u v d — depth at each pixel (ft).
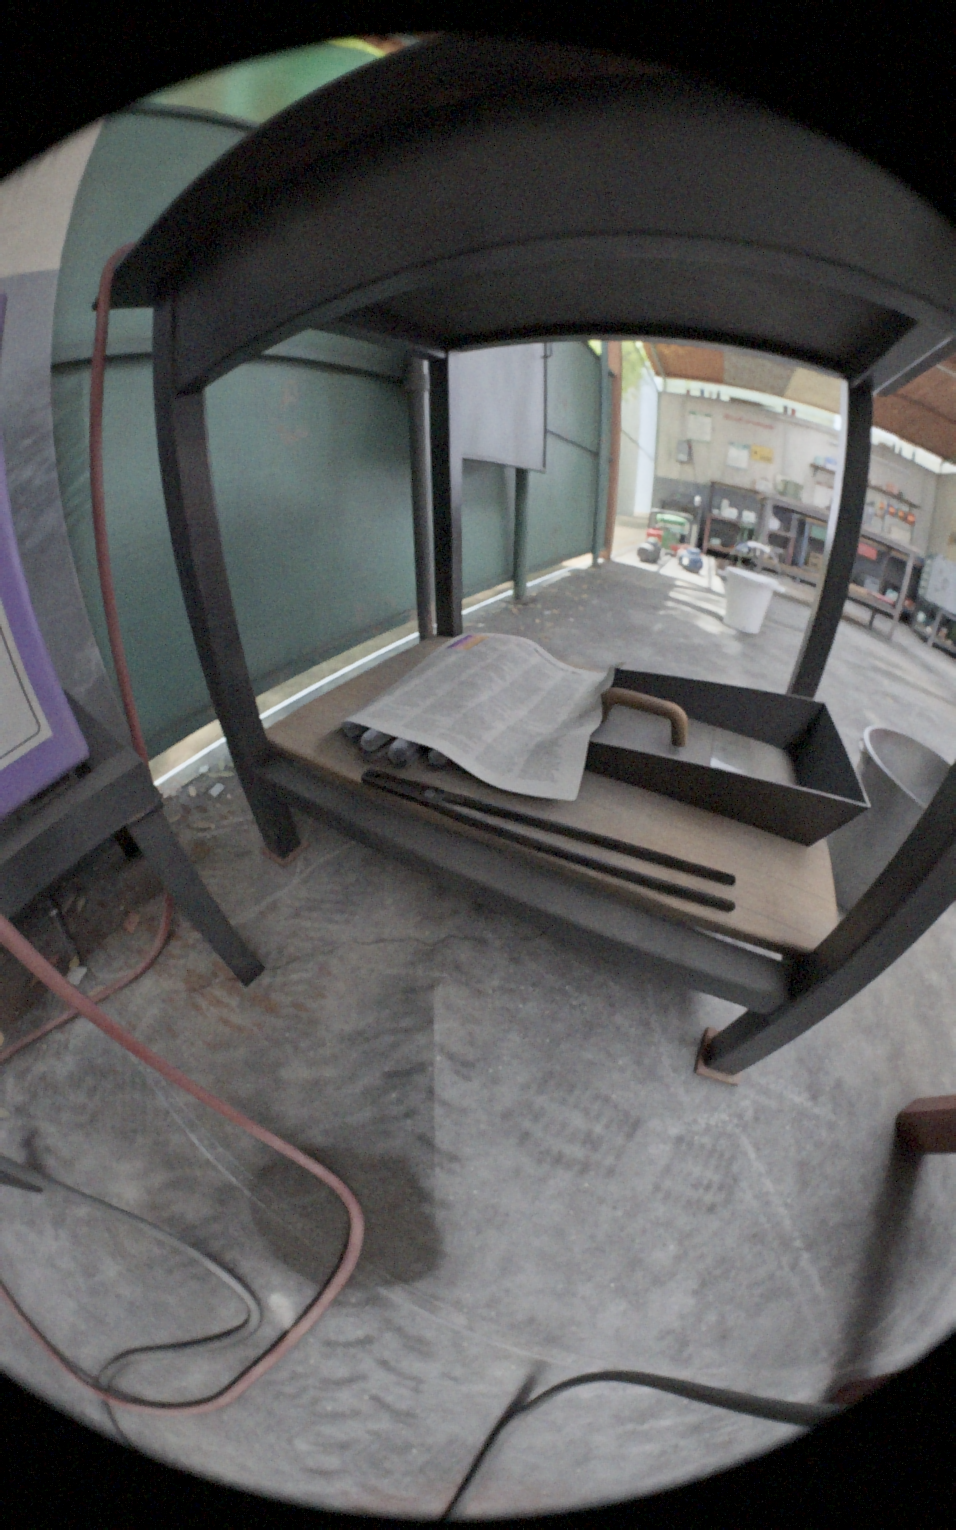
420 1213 0.762
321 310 0.465
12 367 0.487
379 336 1.151
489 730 1.452
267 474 2.096
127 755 0.837
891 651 5.633
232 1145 0.873
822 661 1.432
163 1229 0.514
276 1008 1.294
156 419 0.774
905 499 7.642
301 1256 0.611
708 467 12.540
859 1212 0.406
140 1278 0.383
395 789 1.299
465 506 4.009
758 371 7.739
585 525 7.588
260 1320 0.387
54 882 1.580
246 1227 0.657
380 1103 1.048
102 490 0.727
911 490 7.469
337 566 2.928
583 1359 0.314
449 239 0.291
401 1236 0.700
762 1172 0.696
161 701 2.108
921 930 0.451
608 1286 0.519
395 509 3.190
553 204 0.196
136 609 1.776
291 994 1.344
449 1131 0.979
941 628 7.300
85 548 1.386
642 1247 0.606
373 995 1.359
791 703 1.423
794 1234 0.466
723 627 5.029
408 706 1.544
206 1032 1.182
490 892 1.128
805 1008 0.703
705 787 1.163
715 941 0.921
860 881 1.339
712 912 0.924
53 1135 0.685
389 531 3.242
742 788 1.078
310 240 0.332
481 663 1.853
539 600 5.533
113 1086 0.930
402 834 1.276
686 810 1.234
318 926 1.589
